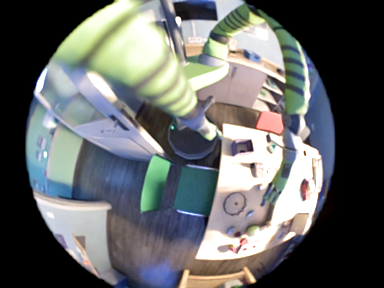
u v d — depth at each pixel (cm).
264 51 58.7
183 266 64.0
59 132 100.5
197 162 128.1
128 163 144.2
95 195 129.7
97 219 82.0
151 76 7.8
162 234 95.2
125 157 139.0
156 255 78.0
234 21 9.4
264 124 63.9
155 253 80.0
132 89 8.6
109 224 103.4
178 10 35.9
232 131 57.1
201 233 89.6
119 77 6.2
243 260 46.6
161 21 21.0
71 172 141.6
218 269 49.2
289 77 7.4
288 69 6.4
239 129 56.8
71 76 11.4
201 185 75.3
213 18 41.9
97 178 143.4
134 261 68.3
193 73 39.0
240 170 47.5
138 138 58.0
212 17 40.5
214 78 42.2
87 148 182.1
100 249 53.6
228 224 37.0
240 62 72.0
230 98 133.3
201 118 29.2
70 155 142.1
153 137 154.2
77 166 165.4
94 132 57.2
